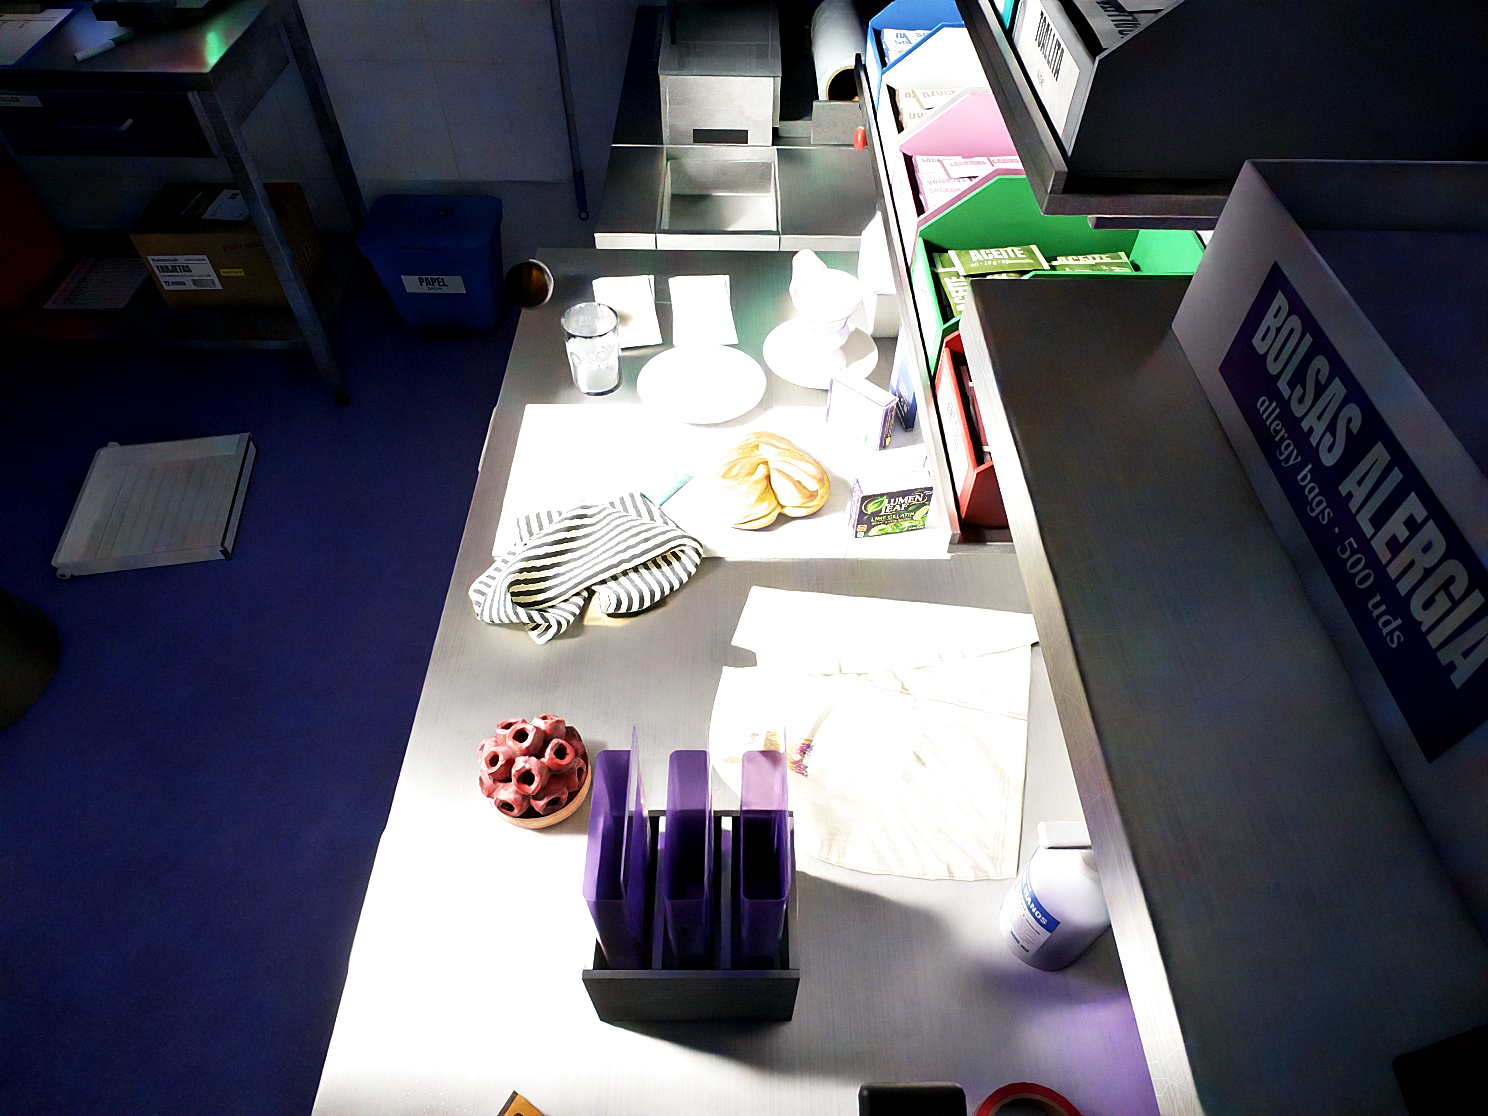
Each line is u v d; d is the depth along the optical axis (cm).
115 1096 145.1
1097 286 38.8
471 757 85.6
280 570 214.6
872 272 125.6
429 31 234.8
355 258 260.3
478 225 250.5
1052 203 44.1
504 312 281.5
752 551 102.0
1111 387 34.5
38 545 218.4
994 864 79.5
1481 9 39.0
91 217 274.2
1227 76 41.1
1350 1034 20.2
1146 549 29.3
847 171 158.9
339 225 276.7
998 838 81.0
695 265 139.3
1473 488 21.8
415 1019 71.0
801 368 121.7
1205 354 34.3
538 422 115.3
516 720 81.3
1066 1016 71.9
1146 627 27.3
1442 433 22.8
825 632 94.7
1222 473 31.6
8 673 183.7
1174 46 40.1
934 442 68.7
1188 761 24.4
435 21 233.0
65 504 227.1
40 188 267.1
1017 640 94.5
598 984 63.0
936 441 68.8
